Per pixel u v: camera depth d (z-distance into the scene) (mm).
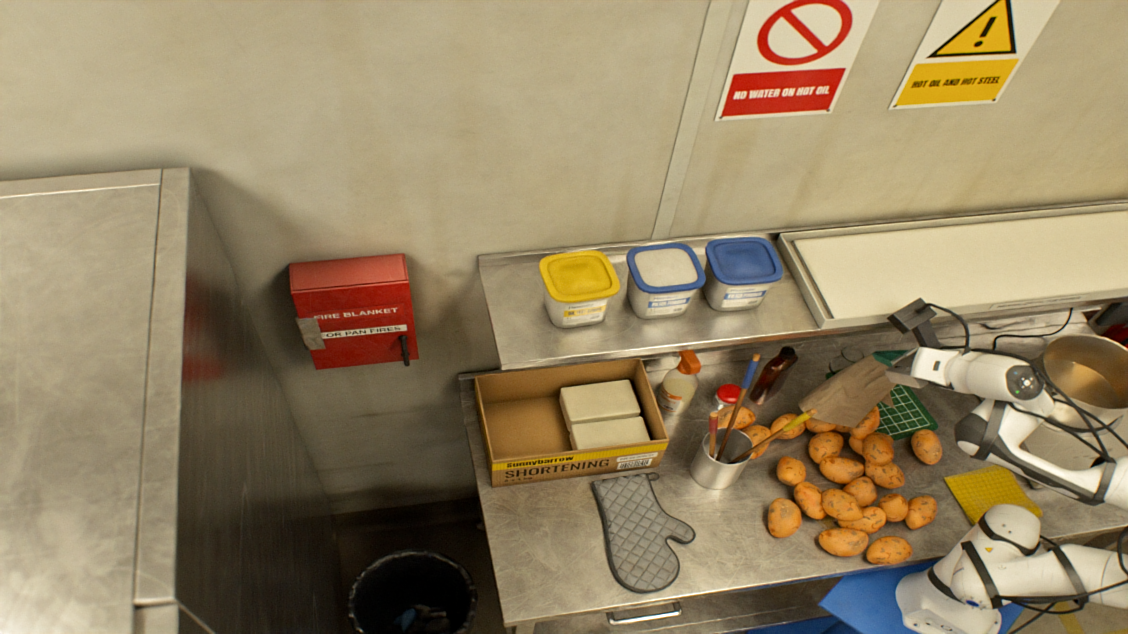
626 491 2004
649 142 1558
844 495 1944
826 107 1548
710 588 1896
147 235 1295
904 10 1388
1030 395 1502
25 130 1313
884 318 1716
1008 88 1583
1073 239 1883
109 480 1047
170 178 1372
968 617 1901
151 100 1306
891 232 1870
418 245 1701
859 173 1727
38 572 972
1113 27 1490
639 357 2191
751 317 1724
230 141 1400
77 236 1288
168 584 971
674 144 1573
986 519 1774
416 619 2680
